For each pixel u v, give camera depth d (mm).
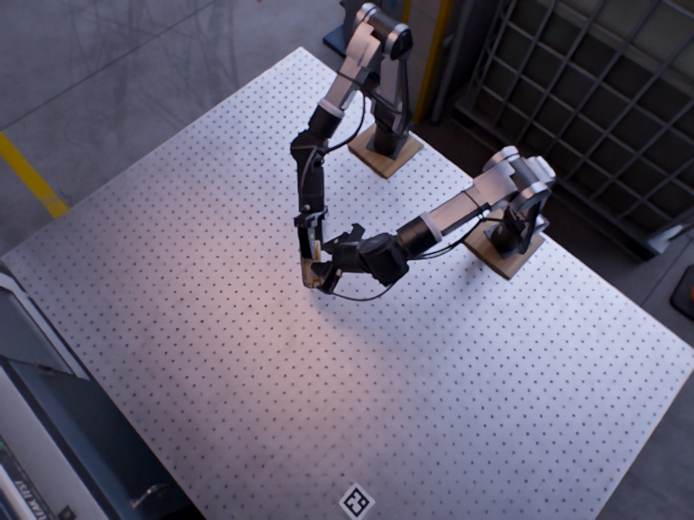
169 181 1146
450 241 1099
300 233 886
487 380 971
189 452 901
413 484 888
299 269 1061
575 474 903
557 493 888
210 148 1189
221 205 1123
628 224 2003
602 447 924
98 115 2333
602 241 2118
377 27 778
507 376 975
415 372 974
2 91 2379
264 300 1029
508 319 1026
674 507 1687
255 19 2634
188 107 2368
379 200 1140
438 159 1193
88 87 2404
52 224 1091
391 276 707
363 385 960
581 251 2095
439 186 1160
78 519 851
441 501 881
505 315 1029
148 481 1127
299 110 1246
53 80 2417
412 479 892
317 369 971
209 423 923
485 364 984
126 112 2345
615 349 1004
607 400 961
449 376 972
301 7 2682
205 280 1044
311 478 888
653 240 1975
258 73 2472
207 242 1082
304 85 1282
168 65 2479
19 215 2096
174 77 2446
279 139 1206
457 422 936
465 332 1011
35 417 920
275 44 2560
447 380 969
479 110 2236
